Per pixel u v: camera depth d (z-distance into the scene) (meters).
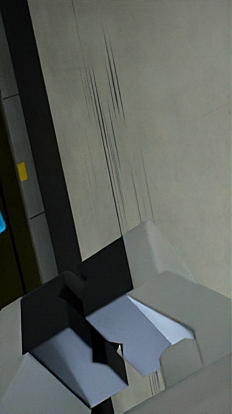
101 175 2.079
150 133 1.937
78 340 0.133
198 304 0.115
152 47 1.851
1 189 0.711
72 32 1.981
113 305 0.130
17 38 2.094
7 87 2.127
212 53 1.761
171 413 0.093
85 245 2.200
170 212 1.980
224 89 1.772
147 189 2.000
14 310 0.143
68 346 0.133
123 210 2.072
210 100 1.804
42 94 2.105
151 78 1.882
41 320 0.137
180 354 0.110
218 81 1.775
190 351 0.109
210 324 0.111
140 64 1.888
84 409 0.140
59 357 0.135
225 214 1.881
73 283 0.144
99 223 2.140
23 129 2.176
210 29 1.744
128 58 1.903
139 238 0.136
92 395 0.140
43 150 2.171
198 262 1.978
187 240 1.976
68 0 1.955
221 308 0.112
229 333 0.107
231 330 0.108
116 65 1.932
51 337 0.132
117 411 2.346
